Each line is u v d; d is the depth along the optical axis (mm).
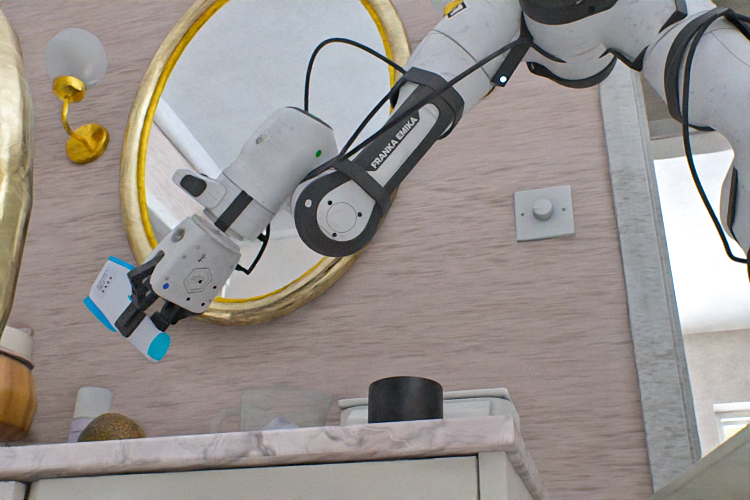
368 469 698
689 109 932
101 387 1335
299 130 1034
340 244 984
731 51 909
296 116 1037
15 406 1178
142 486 748
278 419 758
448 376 1183
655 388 1082
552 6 968
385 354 1225
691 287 6808
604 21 996
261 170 1033
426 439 675
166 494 738
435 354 1203
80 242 1489
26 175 322
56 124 1648
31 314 1444
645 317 1129
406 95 1020
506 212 1278
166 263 1025
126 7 1754
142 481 750
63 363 1377
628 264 1171
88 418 1197
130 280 1024
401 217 1327
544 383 1140
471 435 666
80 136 1564
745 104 854
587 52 1037
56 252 1493
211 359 1303
